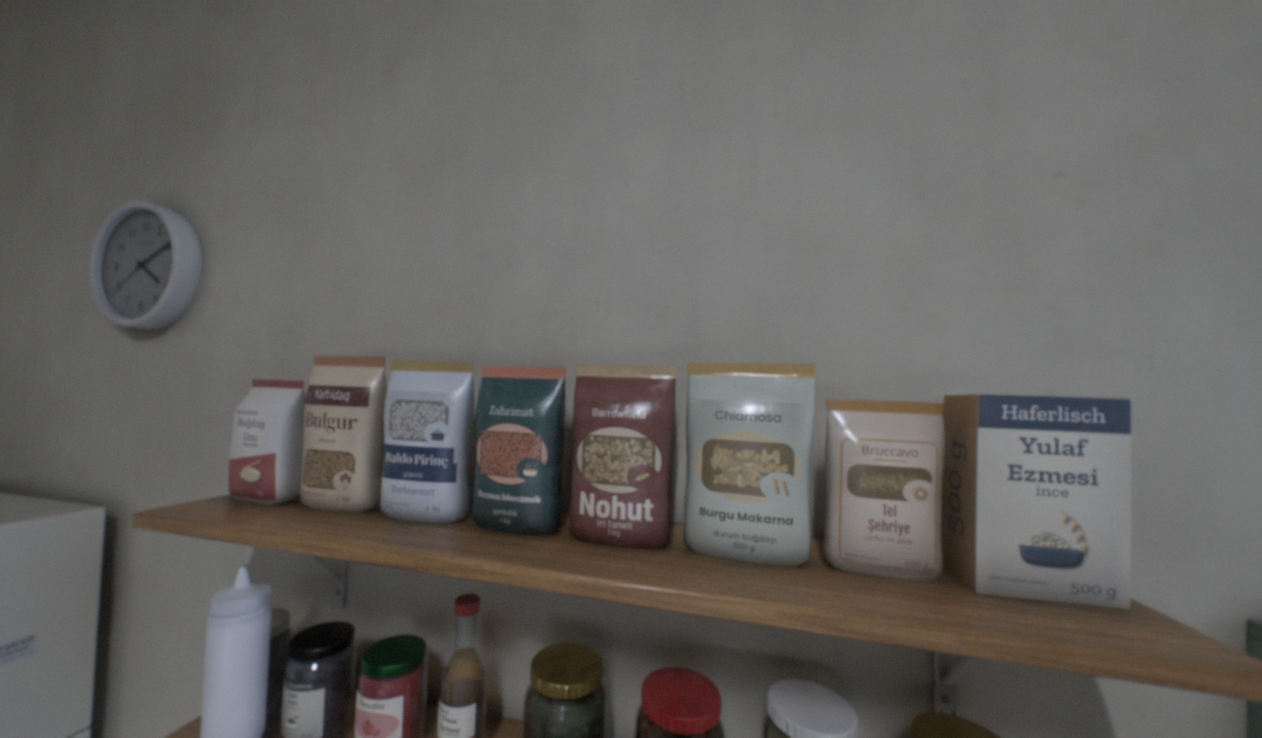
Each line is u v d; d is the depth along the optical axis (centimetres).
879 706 59.6
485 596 74.1
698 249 67.6
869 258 61.8
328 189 85.2
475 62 78.3
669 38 69.9
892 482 47.9
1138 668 34.3
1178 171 53.9
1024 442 44.3
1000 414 44.8
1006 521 44.3
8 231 108.4
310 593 82.8
